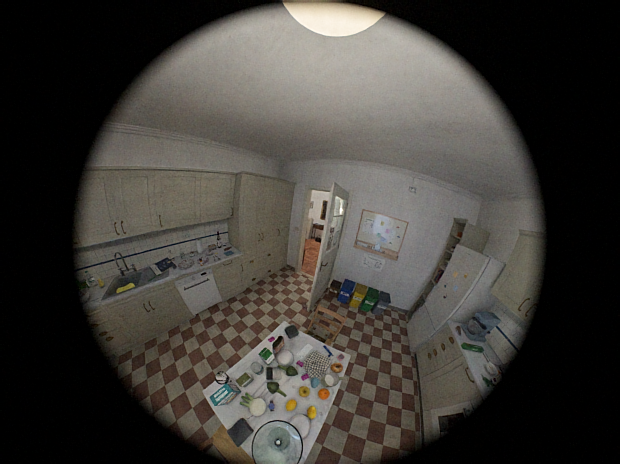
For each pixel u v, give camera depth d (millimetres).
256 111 630
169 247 946
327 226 1350
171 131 458
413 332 1074
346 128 849
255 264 2110
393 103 349
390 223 1684
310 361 545
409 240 1554
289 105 591
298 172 2376
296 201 2568
